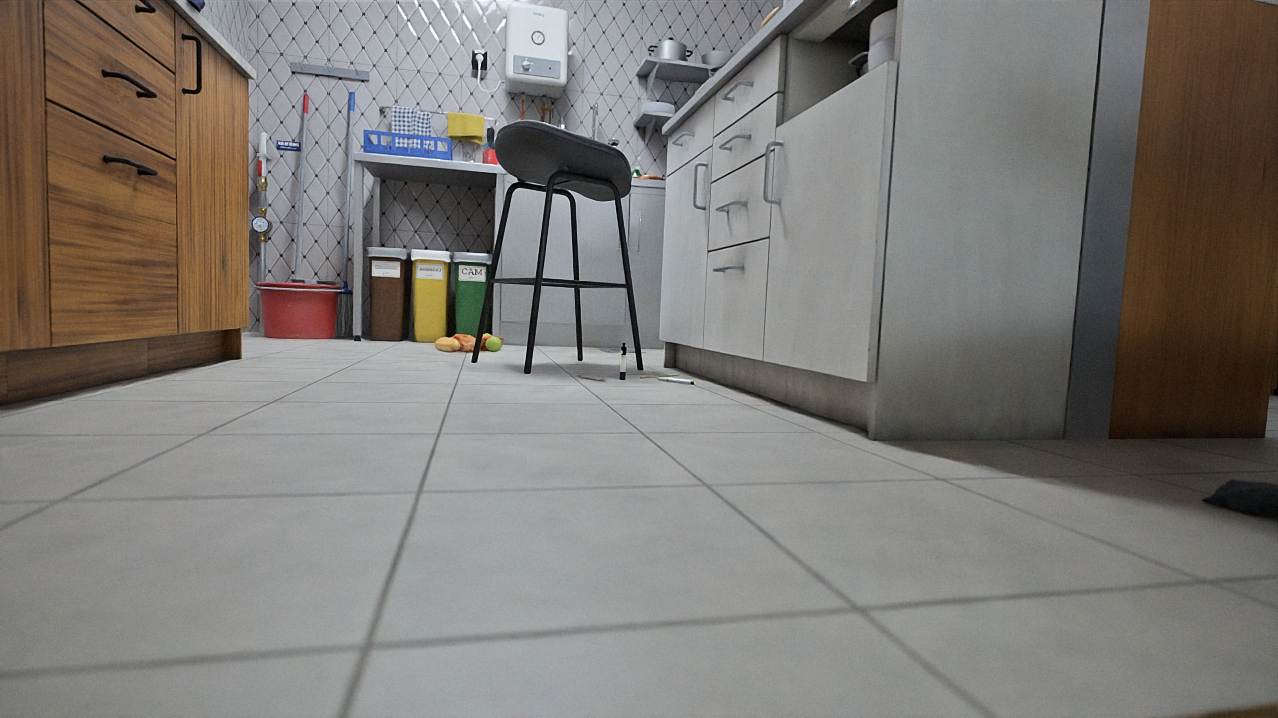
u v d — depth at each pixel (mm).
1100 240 1200
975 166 1128
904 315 1118
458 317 3317
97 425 980
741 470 869
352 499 672
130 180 1357
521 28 3539
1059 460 1025
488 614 435
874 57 1184
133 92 1360
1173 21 1203
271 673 357
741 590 490
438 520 619
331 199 3628
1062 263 1188
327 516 617
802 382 1470
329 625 412
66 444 854
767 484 803
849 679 375
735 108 1732
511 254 3291
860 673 382
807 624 440
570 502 694
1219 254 1275
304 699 335
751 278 1601
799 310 1354
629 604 459
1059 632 444
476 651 388
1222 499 782
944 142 1109
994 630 443
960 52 1103
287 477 743
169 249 1532
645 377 2006
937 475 889
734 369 1867
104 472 732
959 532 649
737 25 4103
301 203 3482
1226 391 1309
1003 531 658
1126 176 1203
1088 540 641
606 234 3398
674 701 347
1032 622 458
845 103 1199
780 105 1488
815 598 482
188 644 383
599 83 3927
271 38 3494
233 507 631
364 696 340
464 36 3725
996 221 1147
